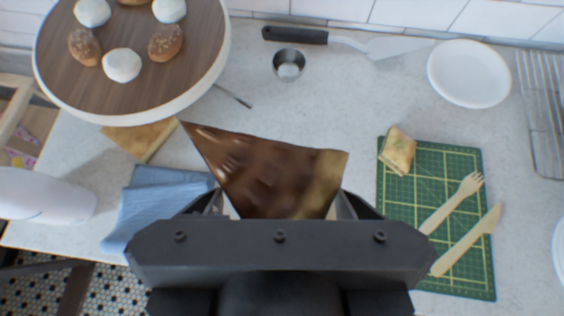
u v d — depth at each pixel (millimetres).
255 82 534
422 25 543
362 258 99
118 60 384
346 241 104
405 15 528
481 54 533
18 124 917
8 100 1008
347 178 468
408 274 115
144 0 436
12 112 720
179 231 105
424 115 506
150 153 474
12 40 800
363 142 490
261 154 185
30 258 1282
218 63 408
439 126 498
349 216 149
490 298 403
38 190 350
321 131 498
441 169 468
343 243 104
